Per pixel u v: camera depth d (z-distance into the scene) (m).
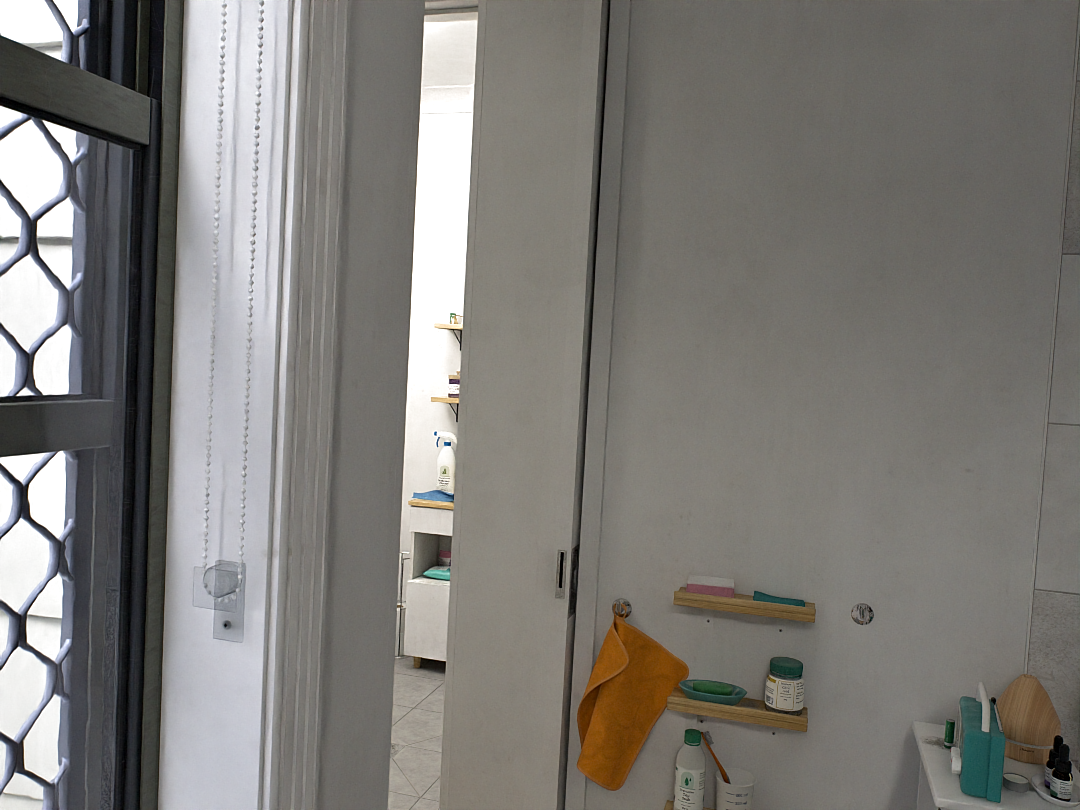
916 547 1.667
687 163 1.763
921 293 1.650
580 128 1.760
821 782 1.730
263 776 0.696
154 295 0.685
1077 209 1.564
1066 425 1.581
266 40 0.667
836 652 1.714
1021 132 1.594
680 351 1.779
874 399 1.679
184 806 0.712
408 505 3.968
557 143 1.836
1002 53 1.598
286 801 0.709
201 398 0.694
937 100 1.631
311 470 0.707
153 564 0.697
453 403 3.890
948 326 1.639
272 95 0.668
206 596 0.699
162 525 0.704
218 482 0.693
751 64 1.722
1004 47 1.597
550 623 1.813
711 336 1.761
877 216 1.667
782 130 1.710
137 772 0.702
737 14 1.726
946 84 1.626
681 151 1.765
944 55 1.625
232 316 0.684
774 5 1.706
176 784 0.713
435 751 2.928
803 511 1.723
